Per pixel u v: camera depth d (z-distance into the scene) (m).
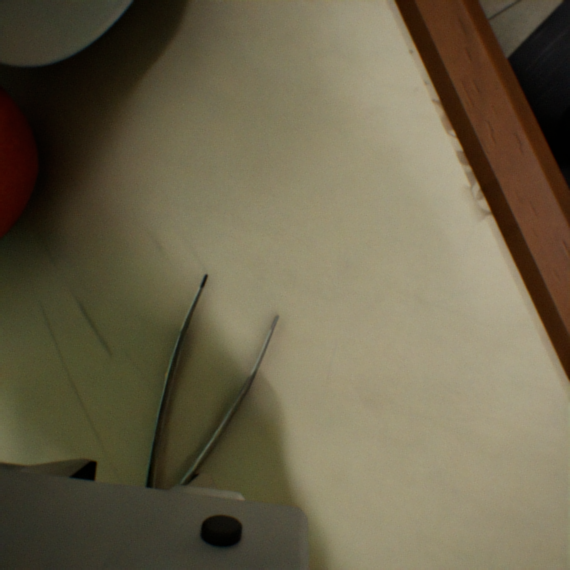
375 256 0.130
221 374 0.154
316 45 0.132
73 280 0.177
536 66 0.863
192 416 0.160
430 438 0.128
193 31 0.147
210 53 0.145
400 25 0.123
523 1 0.873
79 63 0.167
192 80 0.149
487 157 0.116
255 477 0.152
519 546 0.122
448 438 0.126
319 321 0.139
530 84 0.870
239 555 0.062
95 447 0.180
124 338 0.170
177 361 0.160
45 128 0.176
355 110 0.129
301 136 0.136
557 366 0.115
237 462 0.155
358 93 0.128
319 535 0.145
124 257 0.166
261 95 0.140
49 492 0.075
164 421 0.166
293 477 0.147
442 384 0.126
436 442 0.128
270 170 0.141
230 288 0.150
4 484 0.076
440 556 0.130
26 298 0.189
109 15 0.133
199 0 0.145
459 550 0.128
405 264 0.127
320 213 0.135
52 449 0.190
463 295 0.122
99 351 0.175
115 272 0.169
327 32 0.130
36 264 0.185
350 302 0.134
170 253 0.158
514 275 0.117
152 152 0.157
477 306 0.121
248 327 0.148
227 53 0.143
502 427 0.121
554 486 0.117
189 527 0.068
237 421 0.153
